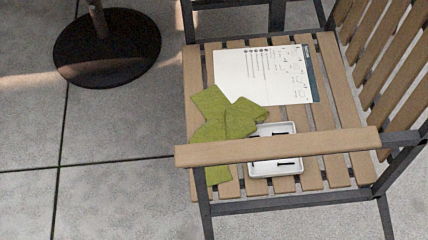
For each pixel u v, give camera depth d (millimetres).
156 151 1855
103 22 2040
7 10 2351
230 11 2265
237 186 1270
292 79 1461
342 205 1693
